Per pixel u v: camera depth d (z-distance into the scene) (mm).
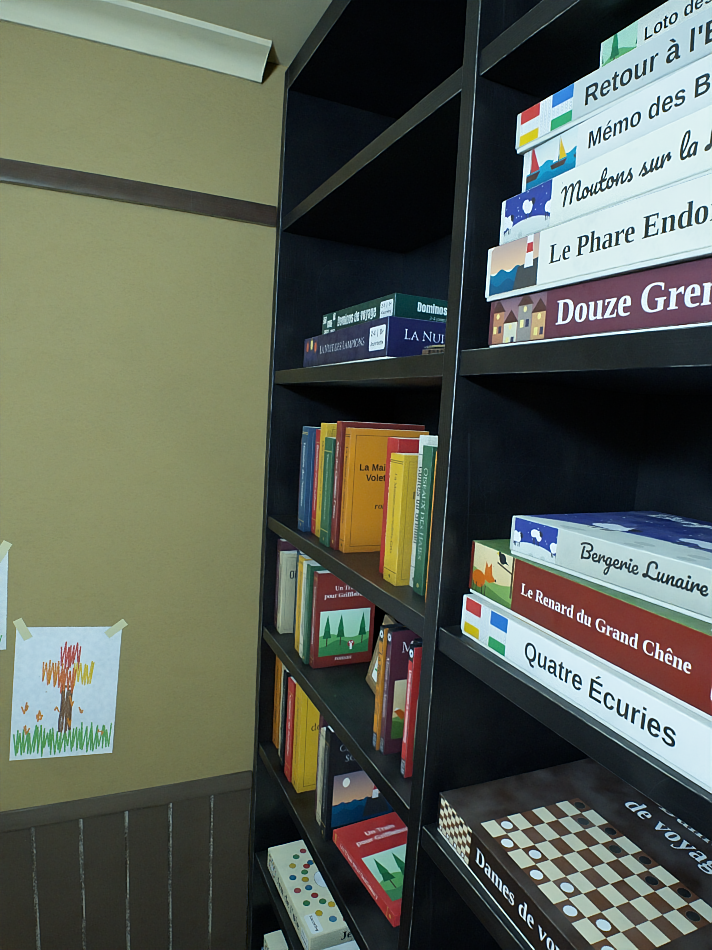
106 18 1135
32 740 1272
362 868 947
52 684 1277
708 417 715
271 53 1274
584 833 654
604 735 477
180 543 1356
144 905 1408
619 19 525
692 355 411
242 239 1332
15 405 1189
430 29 1021
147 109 1220
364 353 919
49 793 1300
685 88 435
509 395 706
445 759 732
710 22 419
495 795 718
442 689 717
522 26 573
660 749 437
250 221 1319
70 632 1281
